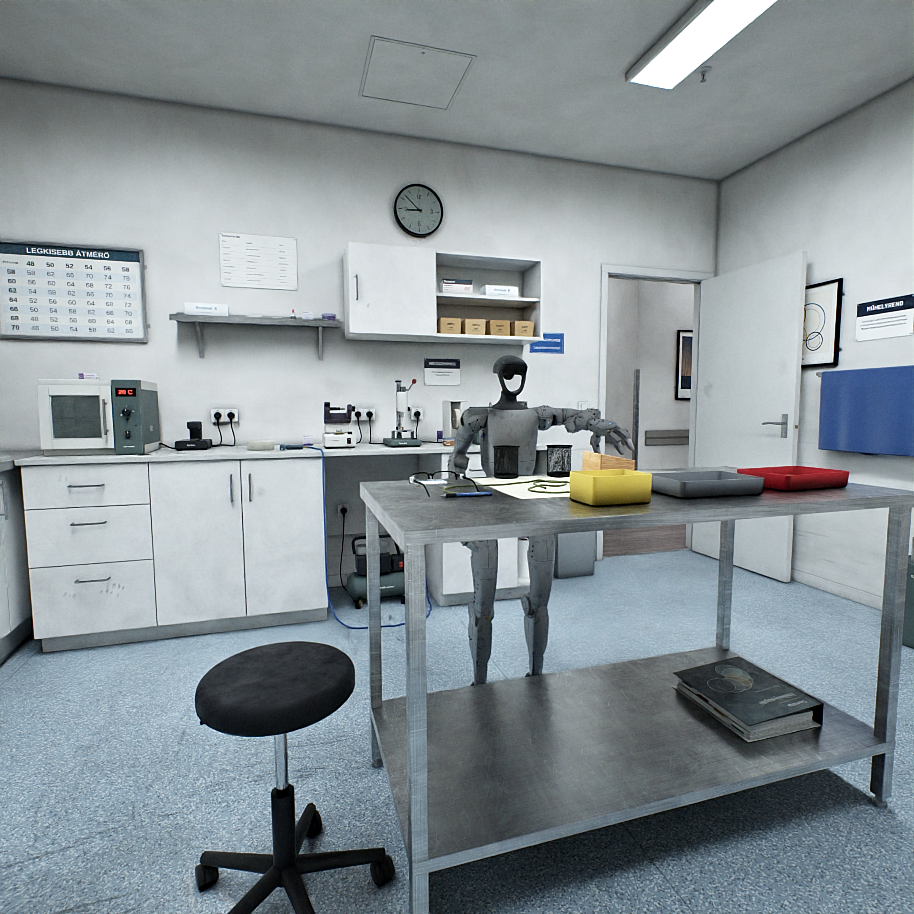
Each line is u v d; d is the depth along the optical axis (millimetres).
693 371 4220
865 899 1242
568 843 1405
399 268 3089
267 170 3125
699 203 3995
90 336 2928
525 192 3594
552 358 3753
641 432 5439
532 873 1315
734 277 3754
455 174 3447
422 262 3124
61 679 2270
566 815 1235
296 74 2718
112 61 2610
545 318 3712
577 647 2550
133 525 2528
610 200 3781
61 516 2439
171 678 2275
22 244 2805
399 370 3448
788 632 2709
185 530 2595
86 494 2461
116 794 1591
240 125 3065
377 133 3286
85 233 2892
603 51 2552
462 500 1339
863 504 1355
